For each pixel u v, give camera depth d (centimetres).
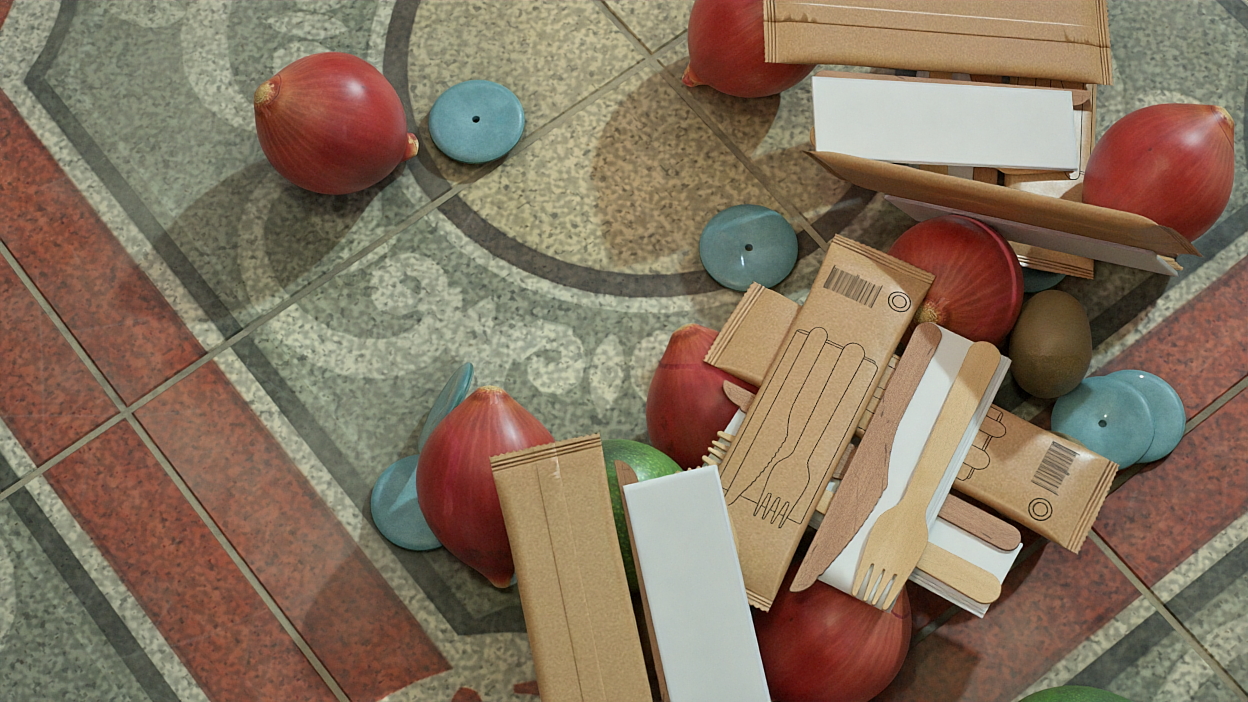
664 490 107.8
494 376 122.0
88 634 116.4
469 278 124.4
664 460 110.8
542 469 108.6
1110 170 120.0
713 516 107.4
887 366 113.8
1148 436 118.5
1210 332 122.4
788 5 121.5
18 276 124.9
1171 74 128.9
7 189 127.1
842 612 108.5
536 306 123.6
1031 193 112.0
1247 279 123.6
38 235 125.9
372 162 121.9
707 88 129.0
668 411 114.3
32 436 121.0
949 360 113.8
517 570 107.8
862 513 109.6
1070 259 123.1
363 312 123.6
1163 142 118.9
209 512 119.1
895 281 115.1
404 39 130.6
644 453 110.3
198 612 116.8
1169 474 119.1
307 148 120.5
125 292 124.3
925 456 110.8
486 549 113.1
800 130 127.8
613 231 125.4
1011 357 118.8
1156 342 122.2
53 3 132.0
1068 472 111.6
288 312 123.7
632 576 110.0
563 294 123.9
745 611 106.4
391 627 116.4
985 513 110.7
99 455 120.4
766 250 124.1
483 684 115.1
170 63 130.2
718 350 114.2
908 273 115.7
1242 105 128.0
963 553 109.9
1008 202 112.7
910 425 112.0
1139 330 122.5
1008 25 125.0
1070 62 125.7
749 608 106.5
